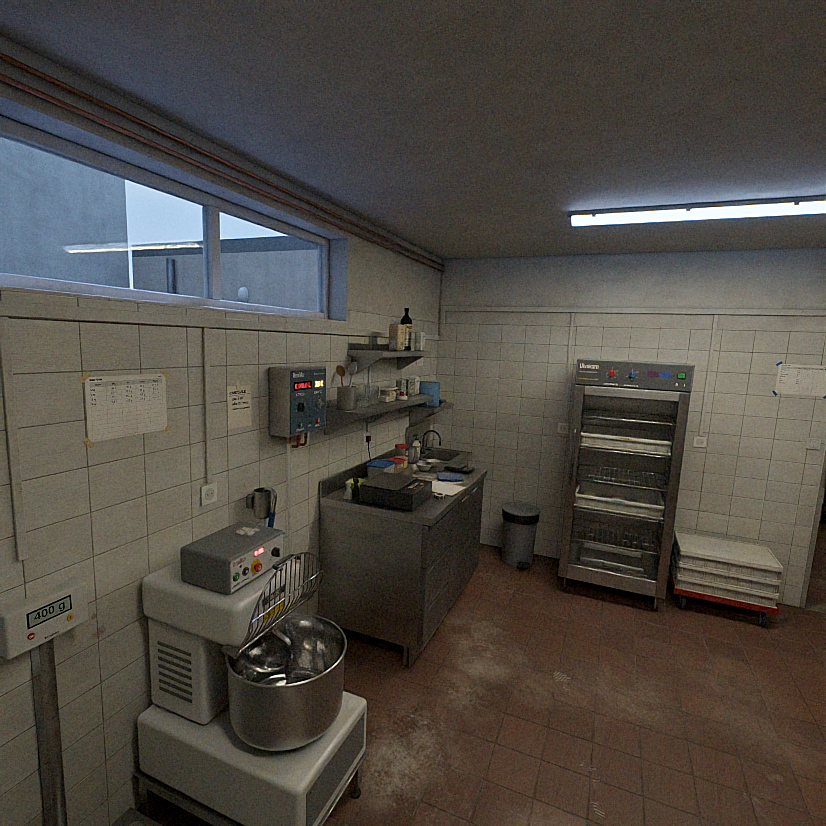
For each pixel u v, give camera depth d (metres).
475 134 1.726
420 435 4.174
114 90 1.513
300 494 2.665
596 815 1.919
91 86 1.463
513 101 1.482
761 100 1.419
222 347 2.043
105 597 1.662
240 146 1.923
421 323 4.026
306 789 1.529
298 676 1.947
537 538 4.284
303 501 2.699
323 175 2.227
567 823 1.882
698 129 1.619
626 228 2.974
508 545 4.041
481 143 1.802
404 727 2.319
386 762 2.124
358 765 1.869
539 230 3.114
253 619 1.640
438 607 2.882
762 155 1.808
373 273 3.188
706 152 1.801
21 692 1.444
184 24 1.175
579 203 2.499
